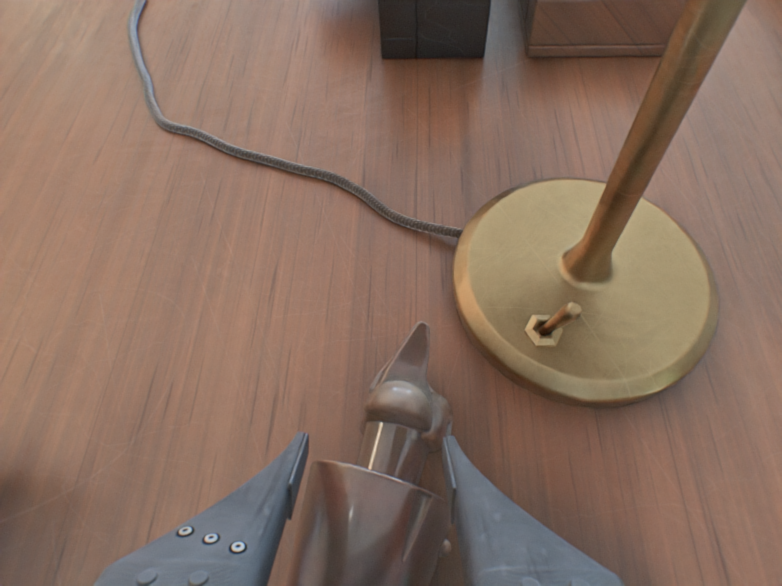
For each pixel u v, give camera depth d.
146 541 0.228
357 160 0.342
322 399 0.260
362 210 0.320
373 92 0.376
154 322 0.284
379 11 0.361
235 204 0.325
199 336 0.279
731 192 0.321
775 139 0.343
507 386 0.261
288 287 0.293
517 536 0.146
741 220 0.310
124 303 0.291
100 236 0.315
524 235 0.282
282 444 0.249
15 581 0.222
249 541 0.140
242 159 0.345
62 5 0.442
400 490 0.182
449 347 0.272
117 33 0.419
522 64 0.388
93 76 0.392
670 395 0.257
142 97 0.379
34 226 0.320
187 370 0.269
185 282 0.297
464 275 0.273
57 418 0.258
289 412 0.257
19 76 0.395
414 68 0.388
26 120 0.369
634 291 0.263
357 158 0.343
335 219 0.317
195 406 0.259
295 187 0.331
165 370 0.270
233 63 0.396
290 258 0.303
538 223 0.286
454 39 0.379
